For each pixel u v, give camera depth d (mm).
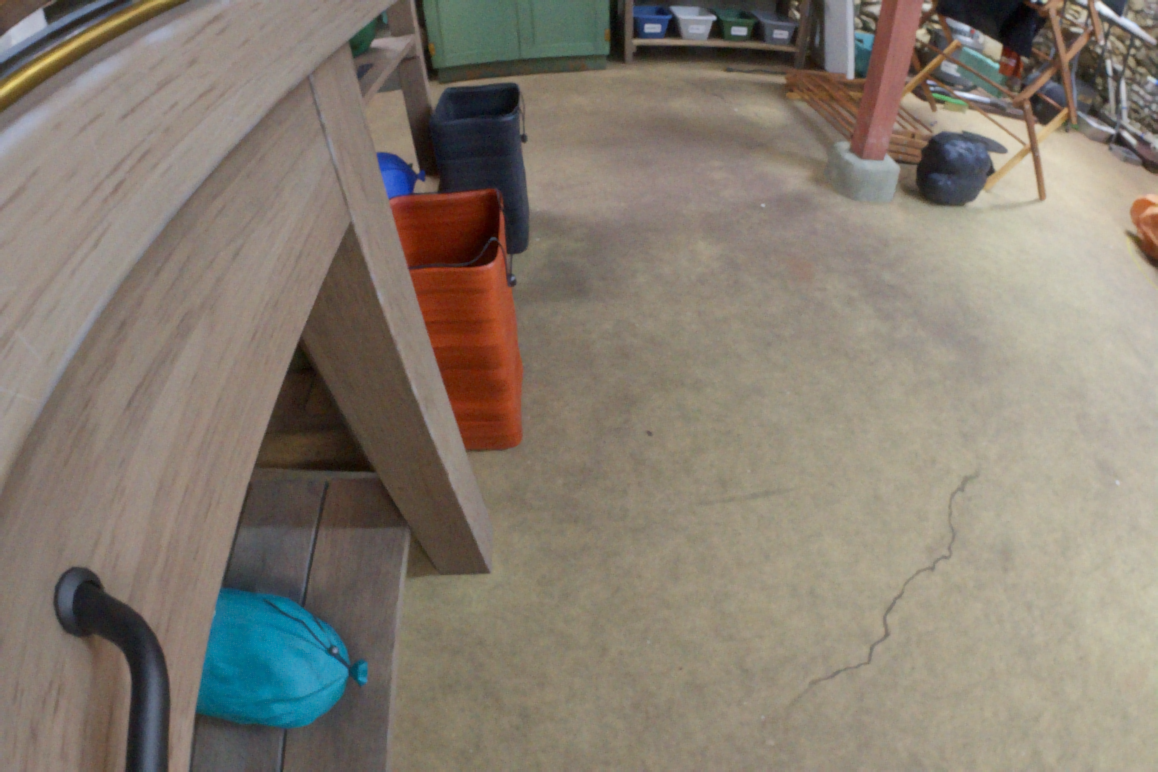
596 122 1970
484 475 964
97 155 71
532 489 942
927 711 637
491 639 770
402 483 621
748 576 817
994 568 772
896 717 640
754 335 1170
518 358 1069
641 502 917
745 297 1256
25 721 75
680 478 944
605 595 811
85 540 117
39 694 84
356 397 500
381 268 415
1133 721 512
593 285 1301
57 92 59
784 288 1275
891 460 939
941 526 839
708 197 1566
